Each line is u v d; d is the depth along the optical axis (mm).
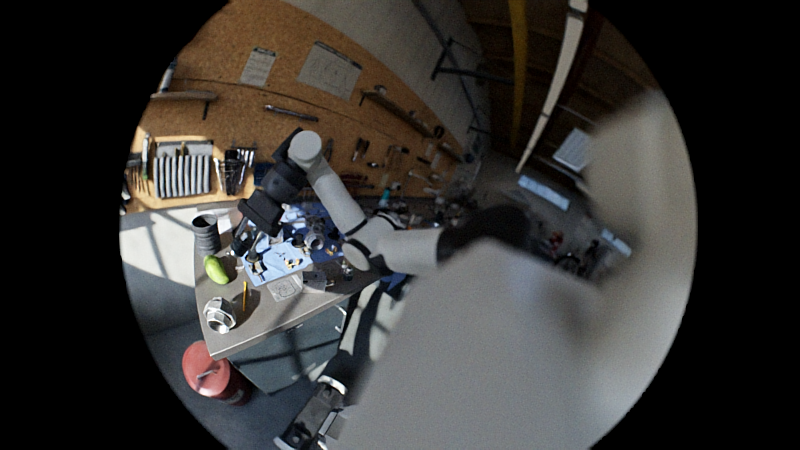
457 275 98
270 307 397
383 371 50
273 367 428
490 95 3172
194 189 417
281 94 613
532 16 631
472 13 1031
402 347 60
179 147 267
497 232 190
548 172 4980
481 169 6287
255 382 343
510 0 241
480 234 202
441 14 923
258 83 467
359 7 508
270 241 625
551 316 51
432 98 1743
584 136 2372
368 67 911
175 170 281
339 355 1025
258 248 575
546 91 2050
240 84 390
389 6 610
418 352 55
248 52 303
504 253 110
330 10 423
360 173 1466
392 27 789
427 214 2152
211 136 409
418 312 80
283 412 443
